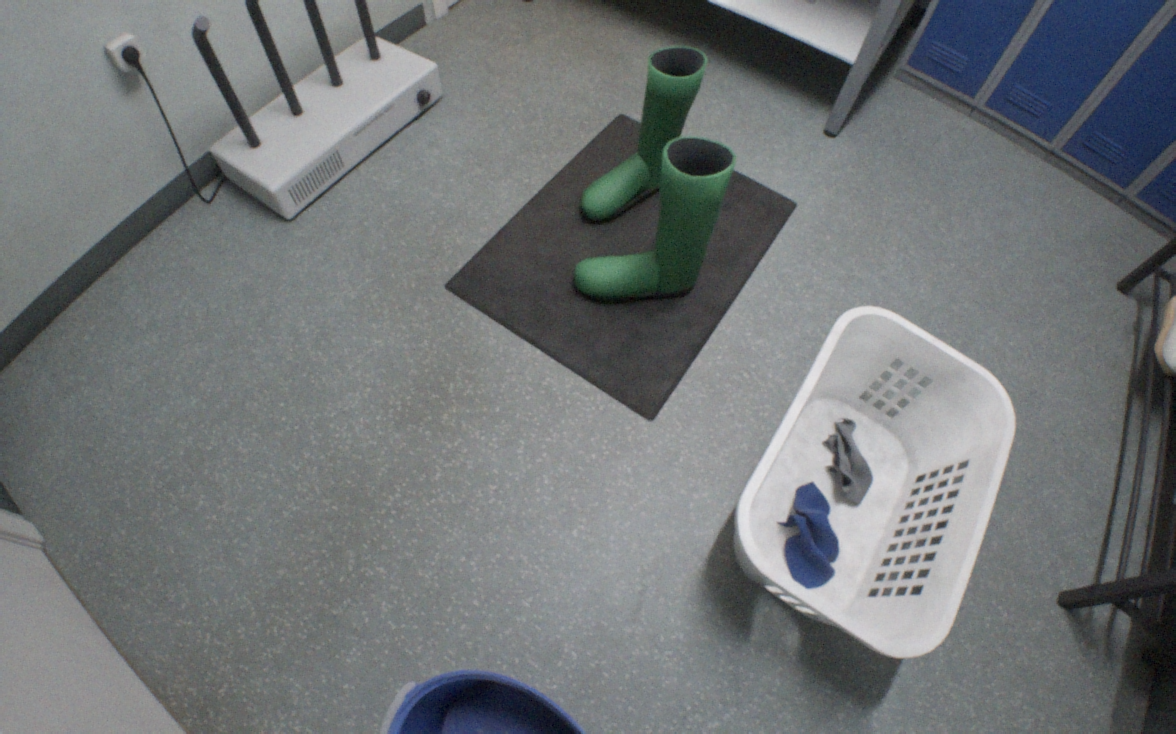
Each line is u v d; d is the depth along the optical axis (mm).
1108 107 1427
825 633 1028
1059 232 1537
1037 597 1056
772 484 1156
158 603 1001
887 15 1284
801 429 1213
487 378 1248
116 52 1054
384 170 1524
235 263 1370
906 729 947
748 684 985
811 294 1382
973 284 1423
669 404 1235
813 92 1755
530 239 1419
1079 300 1421
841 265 1428
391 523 1098
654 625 1030
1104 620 1031
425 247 1406
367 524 1095
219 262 1371
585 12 1910
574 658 1000
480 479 1146
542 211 1463
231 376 1228
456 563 1069
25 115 990
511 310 1322
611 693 974
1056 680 978
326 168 1423
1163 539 1111
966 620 1038
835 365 1154
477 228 1438
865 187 1564
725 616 1040
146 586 1013
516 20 1874
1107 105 1425
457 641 1005
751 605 1050
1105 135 1488
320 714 935
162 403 1191
